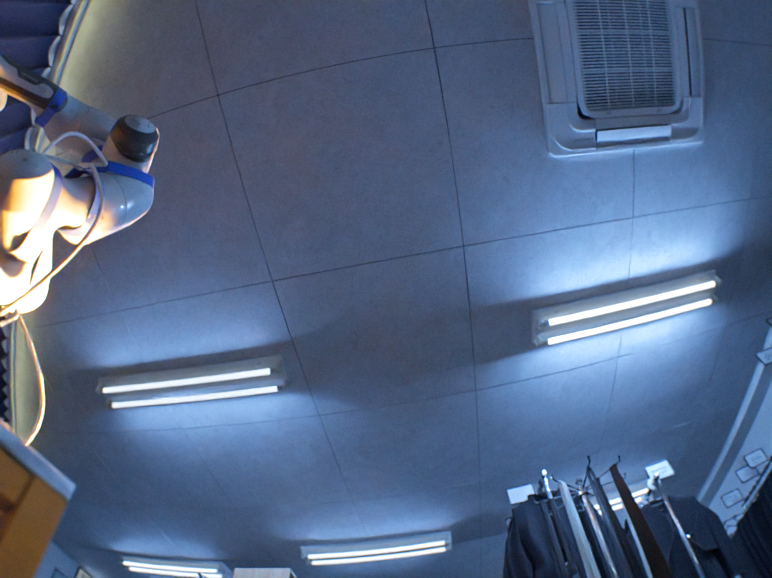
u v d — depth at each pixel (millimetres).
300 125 1894
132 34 1647
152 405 2678
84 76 1717
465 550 3595
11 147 1686
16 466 237
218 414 2701
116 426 2793
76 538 3759
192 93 1803
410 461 2919
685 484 3381
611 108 1918
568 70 1731
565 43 1672
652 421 2861
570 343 2472
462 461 2937
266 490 3083
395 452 2870
